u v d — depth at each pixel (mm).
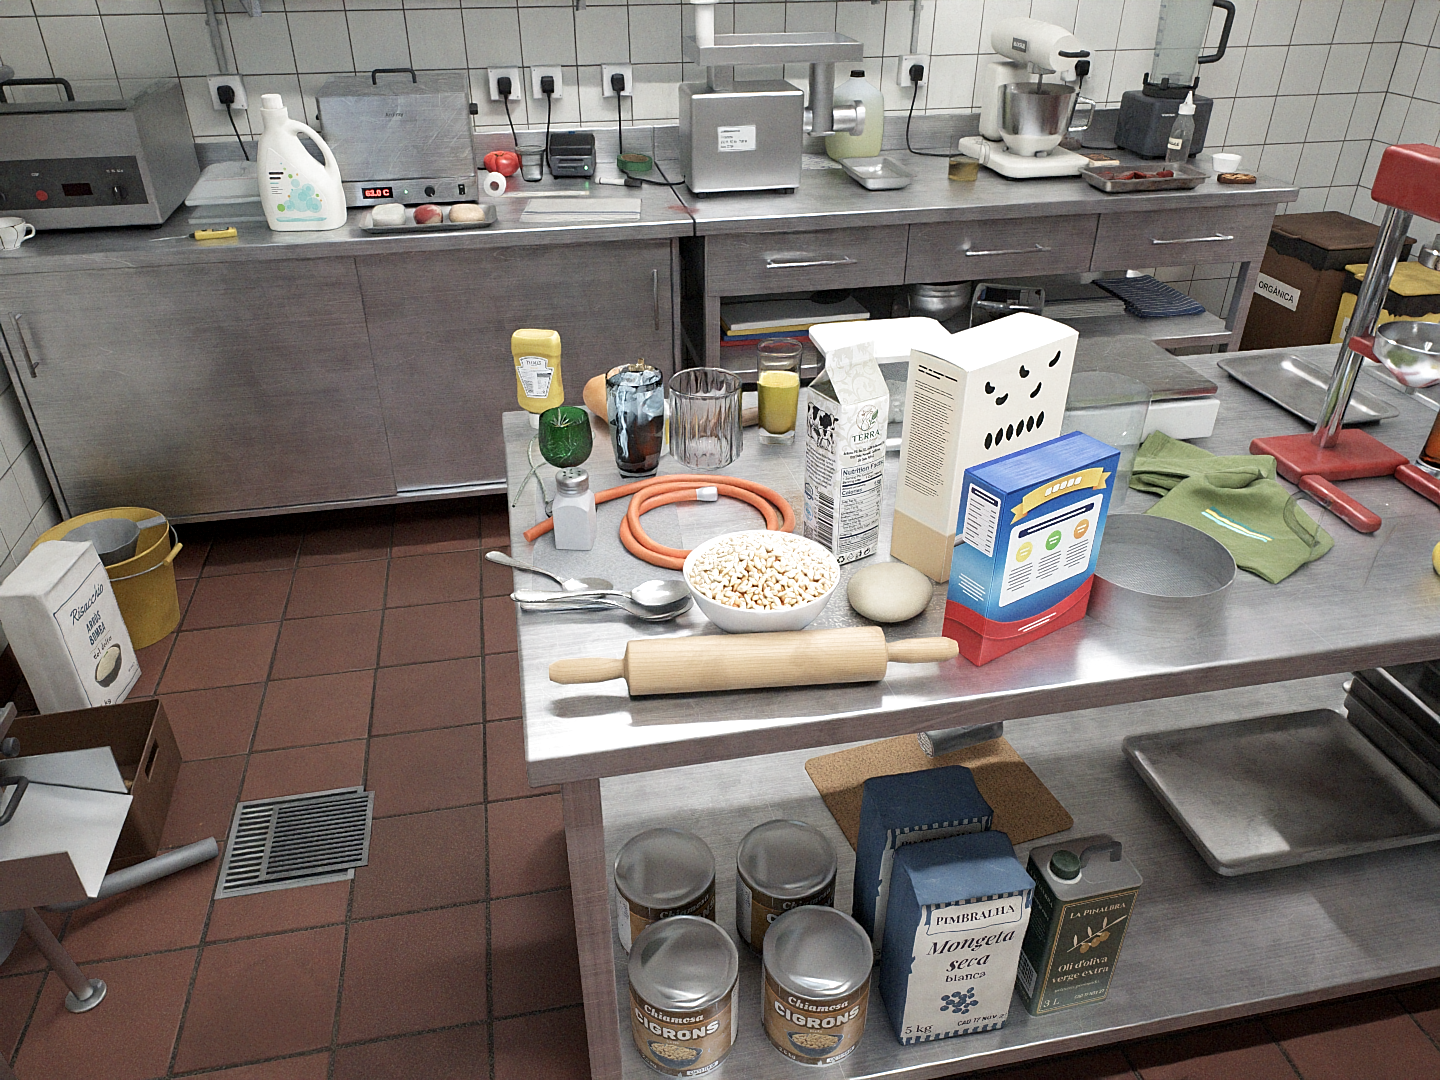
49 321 2508
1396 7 3437
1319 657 1154
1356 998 1803
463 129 2665
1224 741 2029
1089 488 1086
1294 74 3485
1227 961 1629
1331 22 3420
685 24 3045
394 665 2574
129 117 2416
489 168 2998
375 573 2916
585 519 1293
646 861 1607
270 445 2771
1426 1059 1706
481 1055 1712
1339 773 1956
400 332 2705
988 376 1143
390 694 2478
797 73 3174
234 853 2072
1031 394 1209
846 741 1077
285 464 2806
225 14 2812
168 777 2184
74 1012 1774
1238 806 1886
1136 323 3223
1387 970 1615
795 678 1072
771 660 1063
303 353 2665
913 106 3293
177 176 2695
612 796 1925
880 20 3144
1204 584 1257
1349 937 1666
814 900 1564
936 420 1176
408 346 2728
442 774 2255
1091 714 2115
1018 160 2978
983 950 1424
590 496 1301
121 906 1963
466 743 2336
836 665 1069
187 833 2115
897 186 2886
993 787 1939
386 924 1929
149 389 2635
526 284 2706
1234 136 3555
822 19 3110
